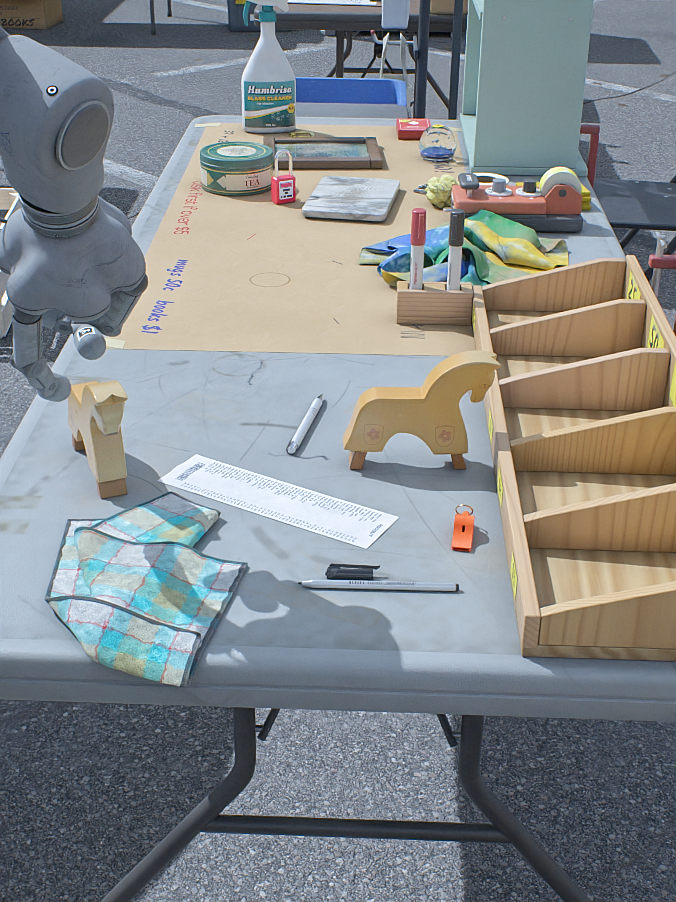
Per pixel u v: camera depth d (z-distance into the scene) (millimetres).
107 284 1009
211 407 1415
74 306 995
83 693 1033
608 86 6307
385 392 1265
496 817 1465
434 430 1270
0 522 1195
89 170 919
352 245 1903
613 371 1368
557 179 1954
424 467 1299
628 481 1252
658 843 1841
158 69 6548
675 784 1949
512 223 1915
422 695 1020
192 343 1572
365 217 1992
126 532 1168
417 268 1608
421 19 3434
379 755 1999
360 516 1210
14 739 2023
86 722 2061
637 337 1503
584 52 2138
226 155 2115
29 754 1992
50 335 3464
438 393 1251
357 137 2399
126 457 1311
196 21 7808
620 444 1249
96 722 2061
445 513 1218
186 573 1107
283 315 1656
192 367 1510
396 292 1733
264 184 2128
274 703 1030
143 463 1300
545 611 1005
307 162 2257
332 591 1100
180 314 1655
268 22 2393
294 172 2246
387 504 1232
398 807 1899
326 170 2259
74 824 1861
